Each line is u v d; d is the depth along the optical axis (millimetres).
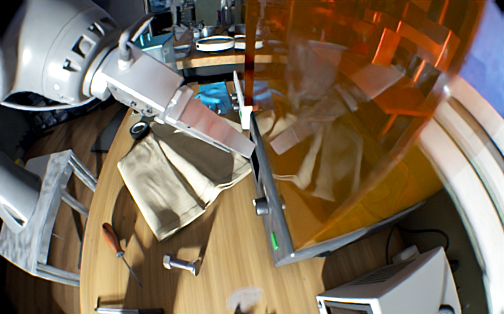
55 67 65
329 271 245
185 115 154
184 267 223
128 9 1162
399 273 127
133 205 292
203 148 381
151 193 290
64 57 66
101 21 83
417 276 105
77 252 728
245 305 210
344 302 140
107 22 91
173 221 272
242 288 226
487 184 112
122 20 1229
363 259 256
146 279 213
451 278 94
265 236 282
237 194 328
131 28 59
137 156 336
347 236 165
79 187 1040
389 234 275
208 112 171
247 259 256
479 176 125
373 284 140
